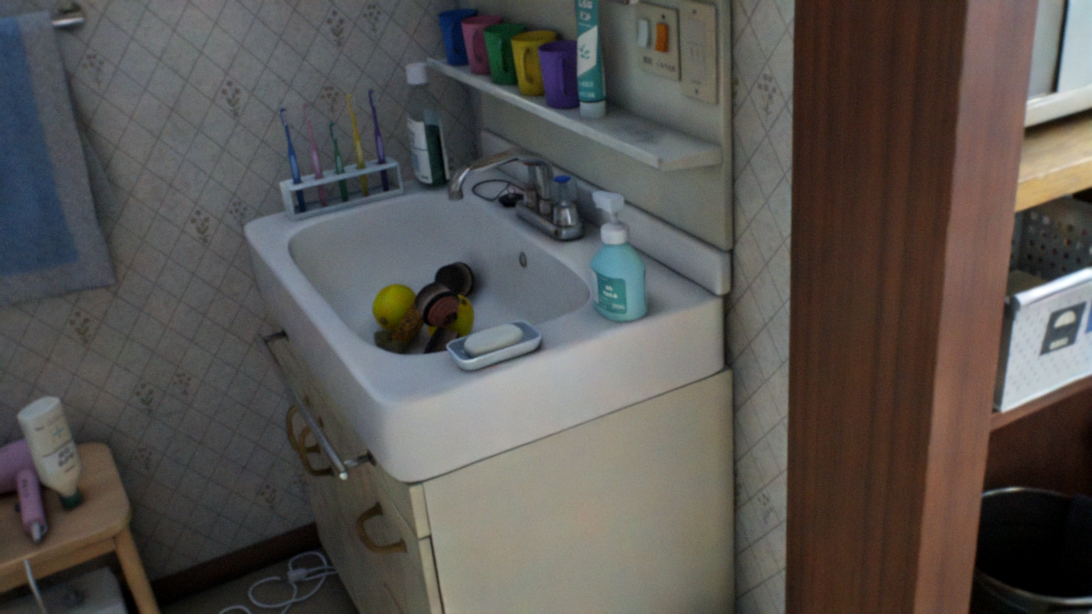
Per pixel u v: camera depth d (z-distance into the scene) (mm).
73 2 1657
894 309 1132
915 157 1043
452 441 1272
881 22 1033
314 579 2149
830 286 1218
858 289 1176
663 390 1403
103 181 1733
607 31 1472
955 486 1195
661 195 1467
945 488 1187
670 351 1384
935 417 1131
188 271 1902
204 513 2092
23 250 1683
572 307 1545
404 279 1874
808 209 1215
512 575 1402
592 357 1326
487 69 1745
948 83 980
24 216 1669
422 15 1934
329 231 1804
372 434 1299
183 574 2112
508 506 1355
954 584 1268
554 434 1348
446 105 2020
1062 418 1854
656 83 1397
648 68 1393
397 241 1866
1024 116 1024
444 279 1807
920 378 1126
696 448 1478
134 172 1797
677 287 1428
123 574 2001
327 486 1838
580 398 1341
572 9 1544
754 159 1280
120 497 1733
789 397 1356
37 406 1656
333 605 2073
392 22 1912
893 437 1194
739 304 1399
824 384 1282
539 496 1374
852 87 1094
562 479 1382
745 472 1508
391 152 2002
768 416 1413
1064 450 1894
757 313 1367
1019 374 1193
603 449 1396
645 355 1366
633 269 1323
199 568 2124
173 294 1904
